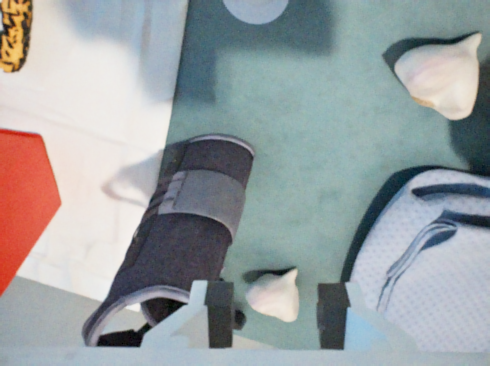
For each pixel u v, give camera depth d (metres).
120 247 0.682
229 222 0.452
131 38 0.472
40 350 0.141
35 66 0.513
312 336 0.740
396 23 0.420
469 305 0.592
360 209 0.561
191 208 0.448
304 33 0.440
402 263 0.543
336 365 0.134
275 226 0.603
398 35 0.426
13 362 0.135
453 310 0.595
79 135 0.564
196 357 0.137
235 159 0.505
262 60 0.464
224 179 0.480
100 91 0.519
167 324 0.163
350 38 0.435
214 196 0.461
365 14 0.420
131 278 0.404
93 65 0.500
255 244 0.631
